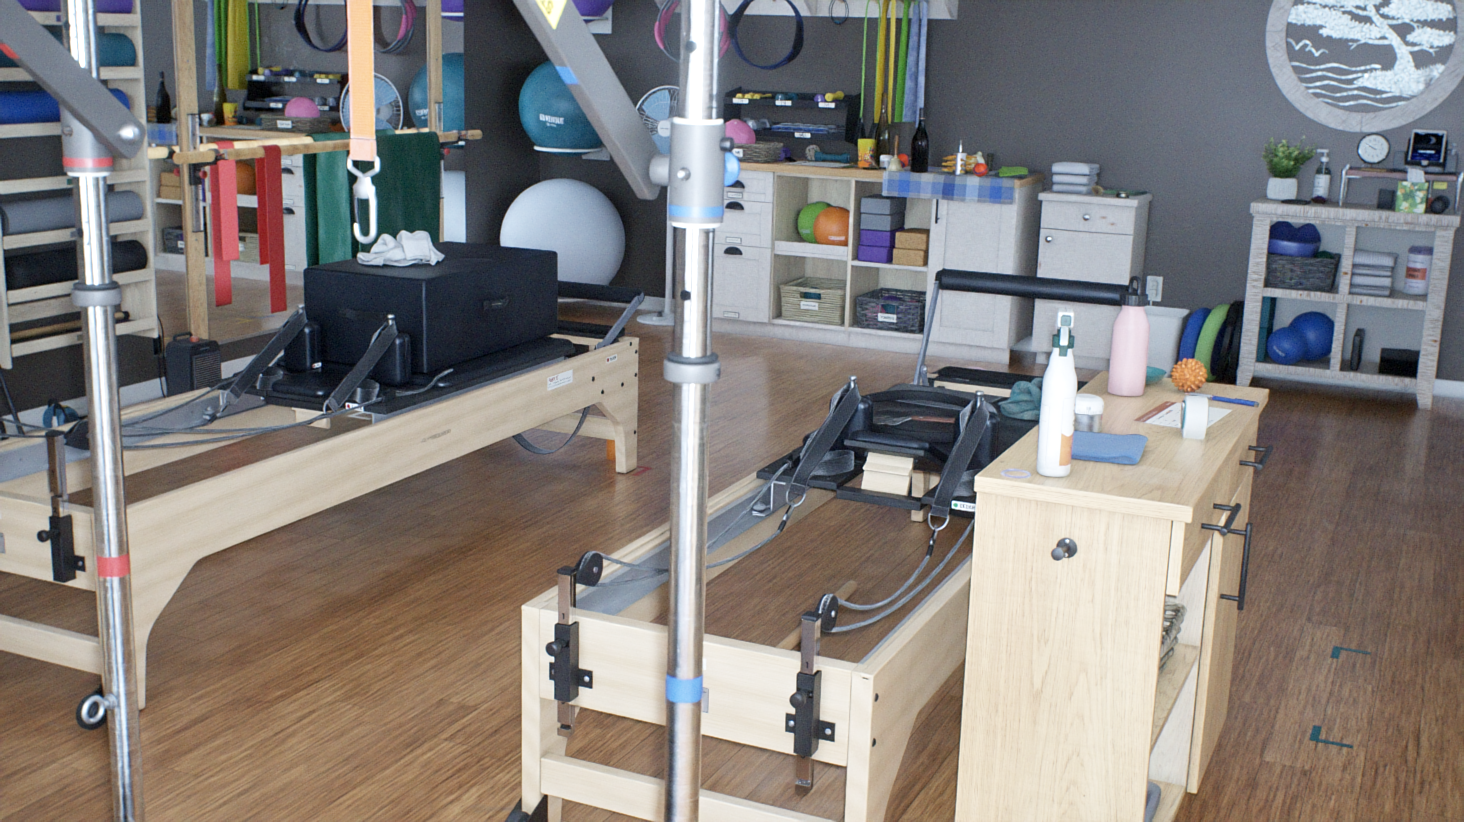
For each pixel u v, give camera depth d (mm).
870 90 7880
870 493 3609
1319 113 7015
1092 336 7308
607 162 8573
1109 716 2538
